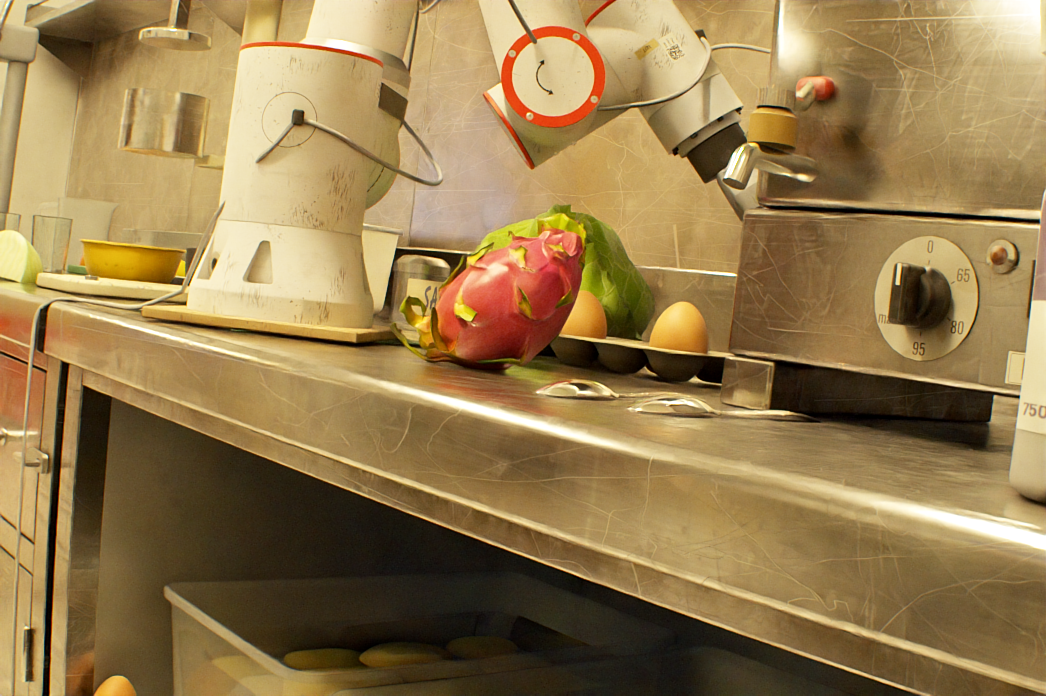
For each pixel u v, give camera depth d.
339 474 0.721
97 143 2.902
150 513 1.126
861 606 0.410
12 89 2.262
